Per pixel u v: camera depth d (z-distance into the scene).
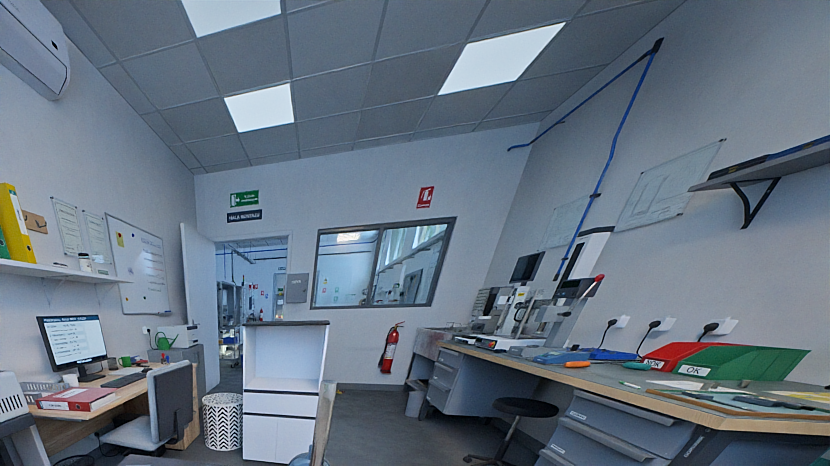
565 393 2.238
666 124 1.758
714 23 1.583
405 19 1.795
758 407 0.901
